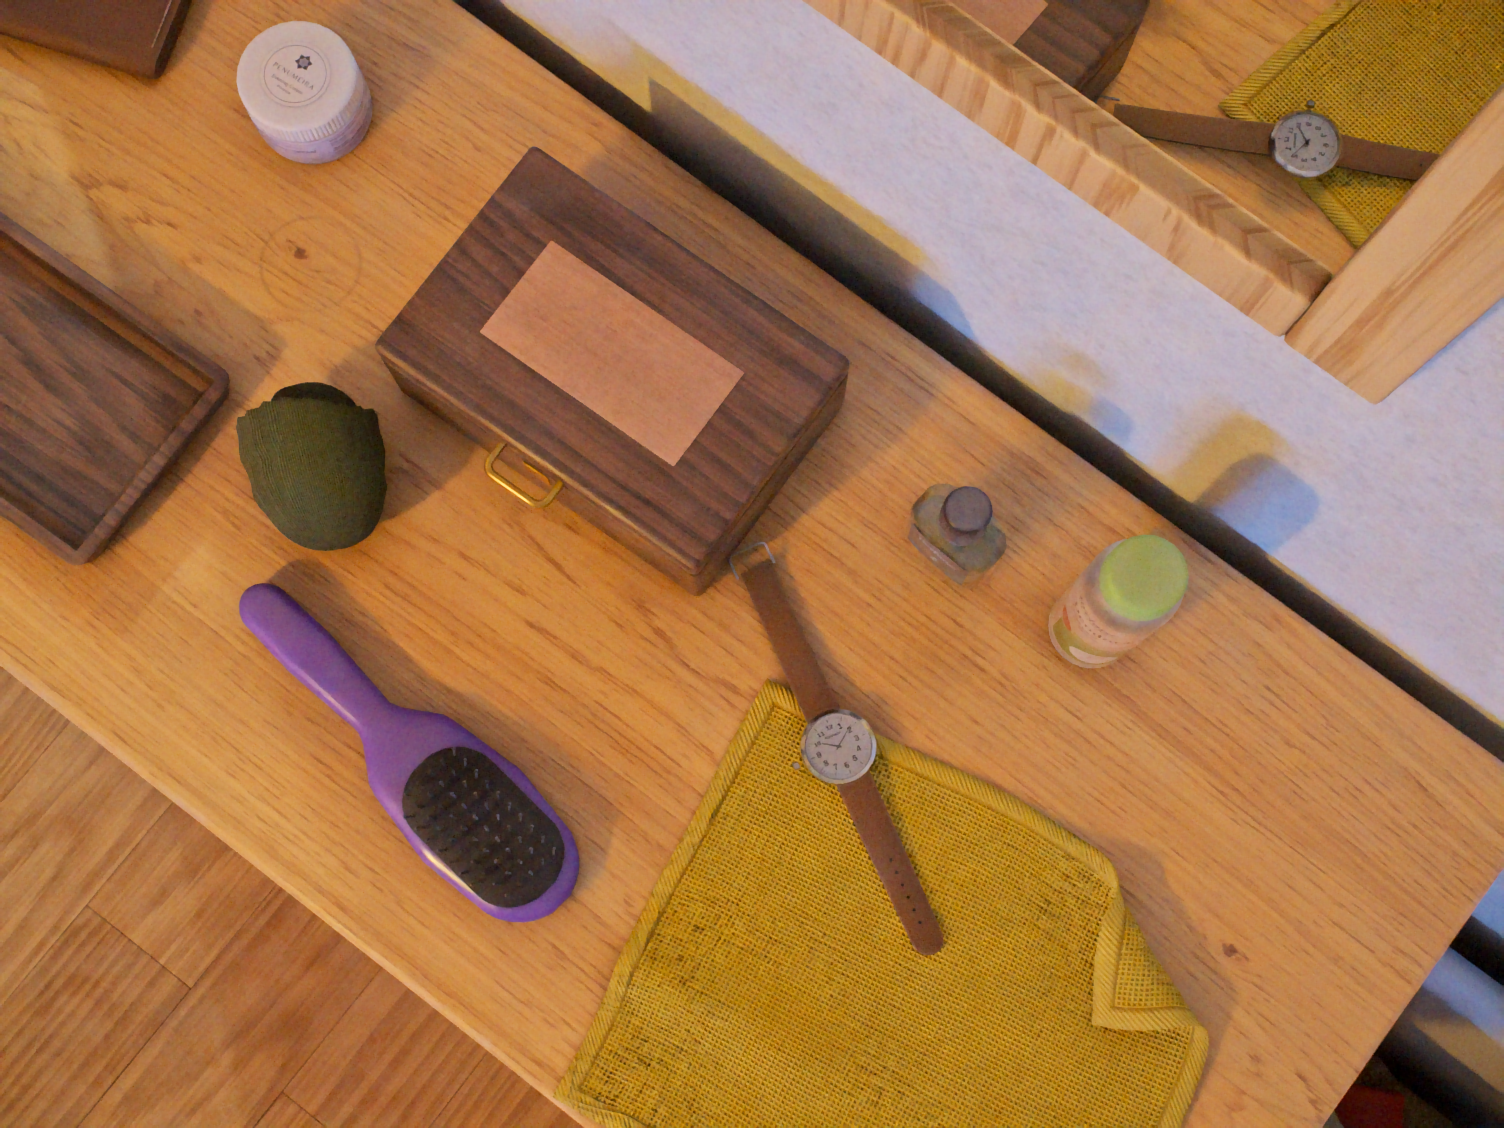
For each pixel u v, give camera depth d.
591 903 1.049
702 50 1.006
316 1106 1.917
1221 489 1.053
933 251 1.033
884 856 1.051
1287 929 1.050
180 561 1.080
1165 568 0.920
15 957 1.940
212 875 1.957
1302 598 1.117
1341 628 1.117
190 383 1.093
